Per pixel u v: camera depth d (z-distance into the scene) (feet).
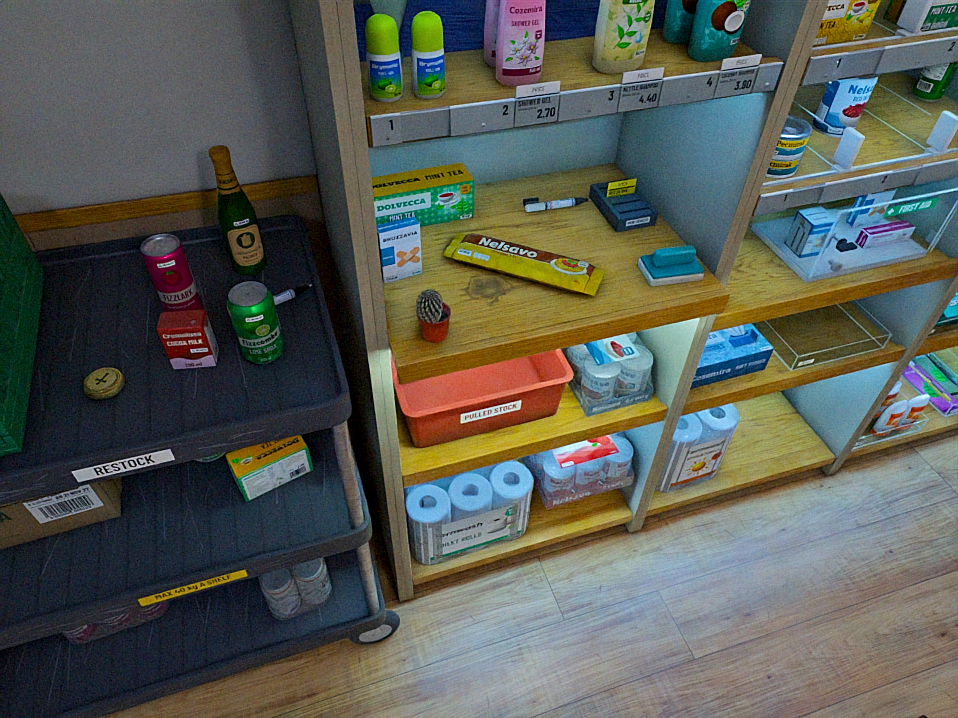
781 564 6.081
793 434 6.696
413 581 5.570
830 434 6.537
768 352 5.218
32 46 3.492
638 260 4.218
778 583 5.956
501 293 3.969
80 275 4.005
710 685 5.355
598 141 4.857
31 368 3.430
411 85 3.083
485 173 4.738
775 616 5.752
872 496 6.603
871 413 6.090
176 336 3.355
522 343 3.729
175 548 4.081
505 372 5.262
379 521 6.185
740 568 6.042
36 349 3.585
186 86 3.829
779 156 3.929
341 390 3.338
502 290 3.988
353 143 2.841
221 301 3.882
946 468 6.858
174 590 3.890
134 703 4.610
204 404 3.356
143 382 3.445
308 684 5.282
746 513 6.430
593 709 5.209
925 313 5.295
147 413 3.306
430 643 5.515
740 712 5.228
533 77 3.088
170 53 3.696
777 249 4.972
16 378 3.227
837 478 6.735
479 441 4.810
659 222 4.507
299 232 4.349
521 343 3.727
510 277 4.073
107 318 3.761
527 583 5.887
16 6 3.366
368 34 2.777
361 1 3.753
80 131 3.820
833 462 6.581
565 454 5.536
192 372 3.500
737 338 5.274
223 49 3.761
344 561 5.293
